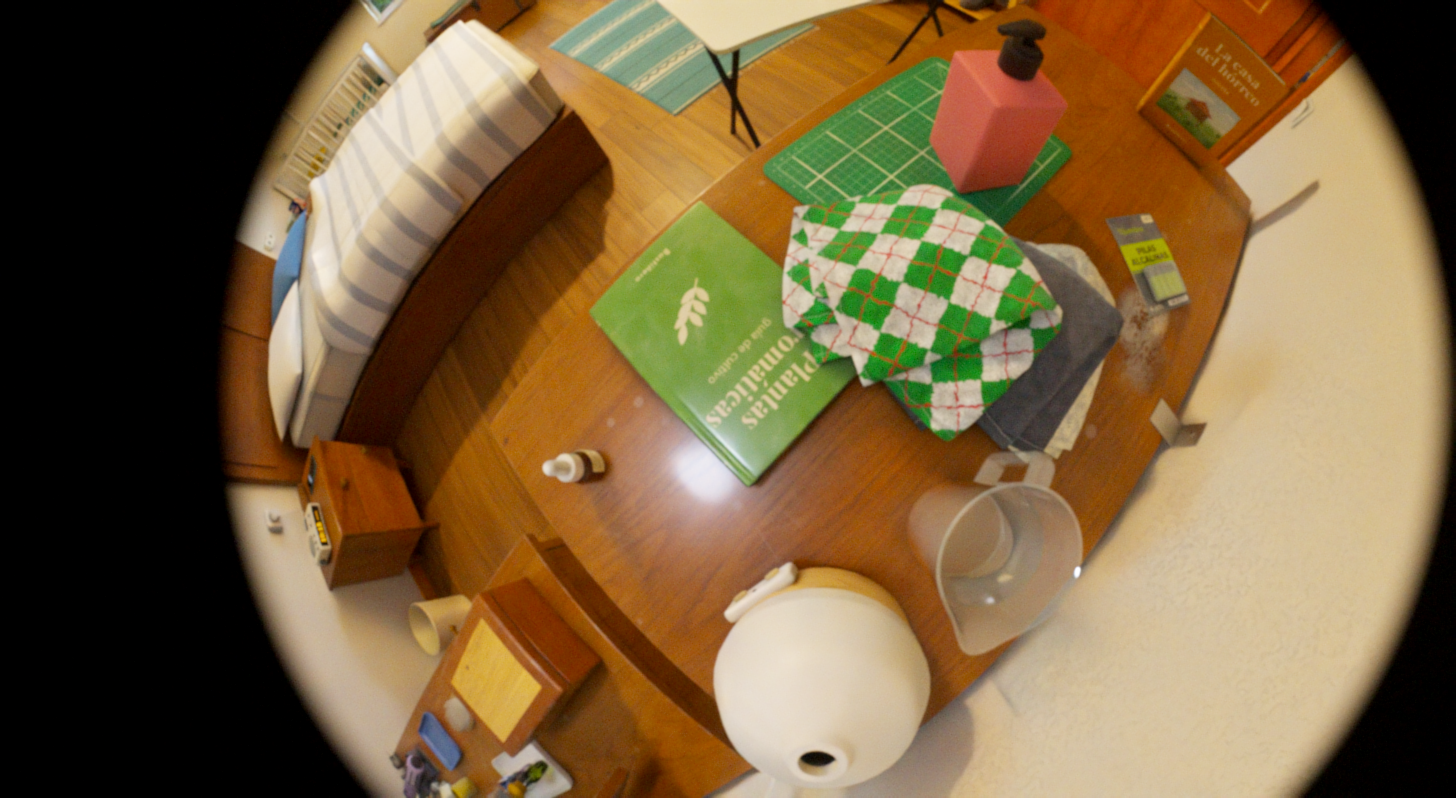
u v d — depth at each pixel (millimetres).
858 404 345
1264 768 55
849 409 344
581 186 1412
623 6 1666
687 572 321
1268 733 69
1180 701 138
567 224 1382
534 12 1758
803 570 315
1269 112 886
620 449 337
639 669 450
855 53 1530
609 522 327
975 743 248
